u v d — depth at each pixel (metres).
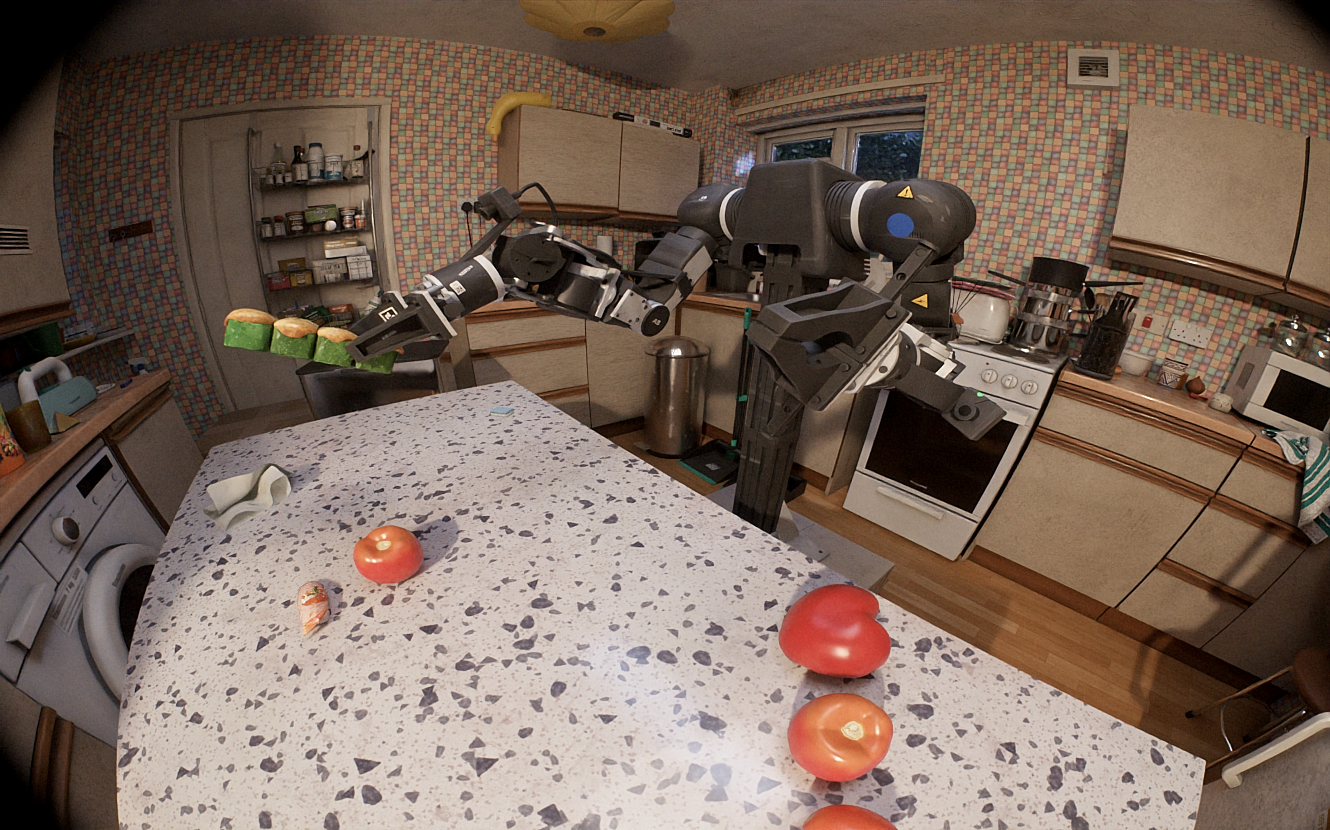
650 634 0.360
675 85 1.842
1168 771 0.166
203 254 0.981
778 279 0.505
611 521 0.522
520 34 1.144
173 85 0.492
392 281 1.589
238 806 0.121
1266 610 0.583
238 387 1.312
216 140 0.775
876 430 1.430
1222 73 0.425
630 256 2.351
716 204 0.508
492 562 0.431
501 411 0.814
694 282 0.588
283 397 1.484
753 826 0.194
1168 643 0.853
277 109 0.863
